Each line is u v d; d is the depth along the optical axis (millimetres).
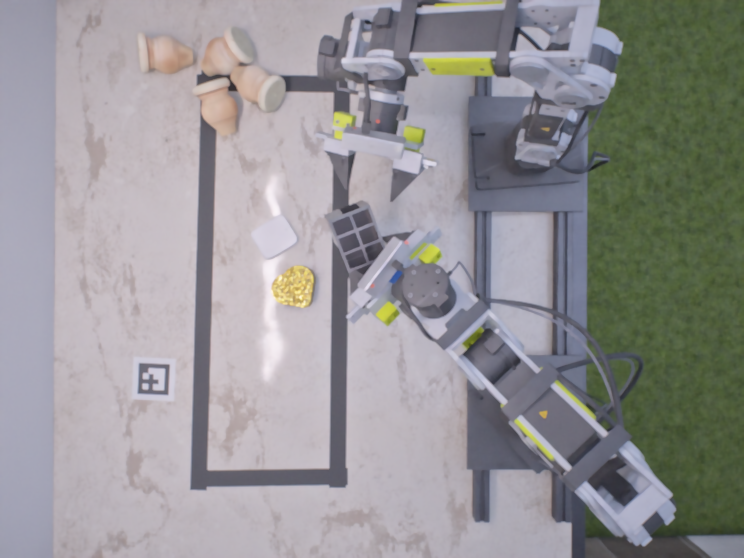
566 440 592
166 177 1035
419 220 1035
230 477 1034
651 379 1773
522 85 1035
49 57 1013
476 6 593
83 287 1035
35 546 979
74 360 1035
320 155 1035
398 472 1035
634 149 1773
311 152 1035
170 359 1034
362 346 1035
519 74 586
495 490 1035
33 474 972
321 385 1035
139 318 1035
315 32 1035
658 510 580
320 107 1035
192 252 1035
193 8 1035
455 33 604
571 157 988
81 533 1035
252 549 1035
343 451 1034
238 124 1035
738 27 1773
